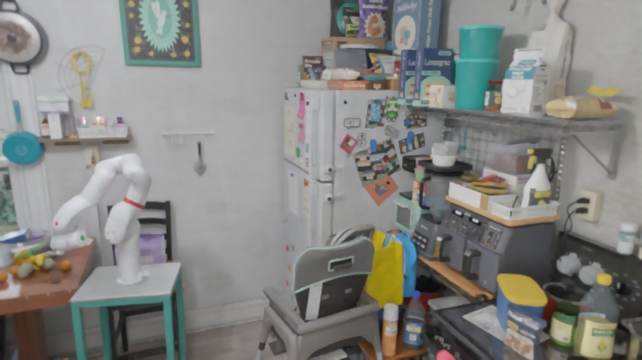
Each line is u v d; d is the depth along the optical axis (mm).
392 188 2469
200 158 2809
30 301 1977
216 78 2763
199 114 2776
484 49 1884
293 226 2868
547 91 1627
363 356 2668
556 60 1738
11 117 2417
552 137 1873
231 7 2701
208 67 2732
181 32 2603
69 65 2474
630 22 1552
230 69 2780
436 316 1614
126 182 2715
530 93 1594
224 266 3067
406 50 2222
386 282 2060
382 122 2351
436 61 2137
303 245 2686
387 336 2013
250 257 3121
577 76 1748
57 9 2399
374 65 2535
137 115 2651
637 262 1508
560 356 1404
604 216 1682
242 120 2880
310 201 2351
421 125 2442
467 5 2314
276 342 2185
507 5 2060
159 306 2867
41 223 2590
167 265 2269
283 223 3152
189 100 2736
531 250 1731
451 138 2508
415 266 2142
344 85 2232
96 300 1942
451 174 2025
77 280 2106
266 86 2885
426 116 2440
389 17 3070
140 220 2748
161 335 2998
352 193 2386
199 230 2945
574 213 1800
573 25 1752
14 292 1991
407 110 2390
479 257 1766
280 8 2805
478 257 1772
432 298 2376
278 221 3135
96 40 2492
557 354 1413
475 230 1811
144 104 2651
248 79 2834
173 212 2857
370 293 2024
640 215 1561
